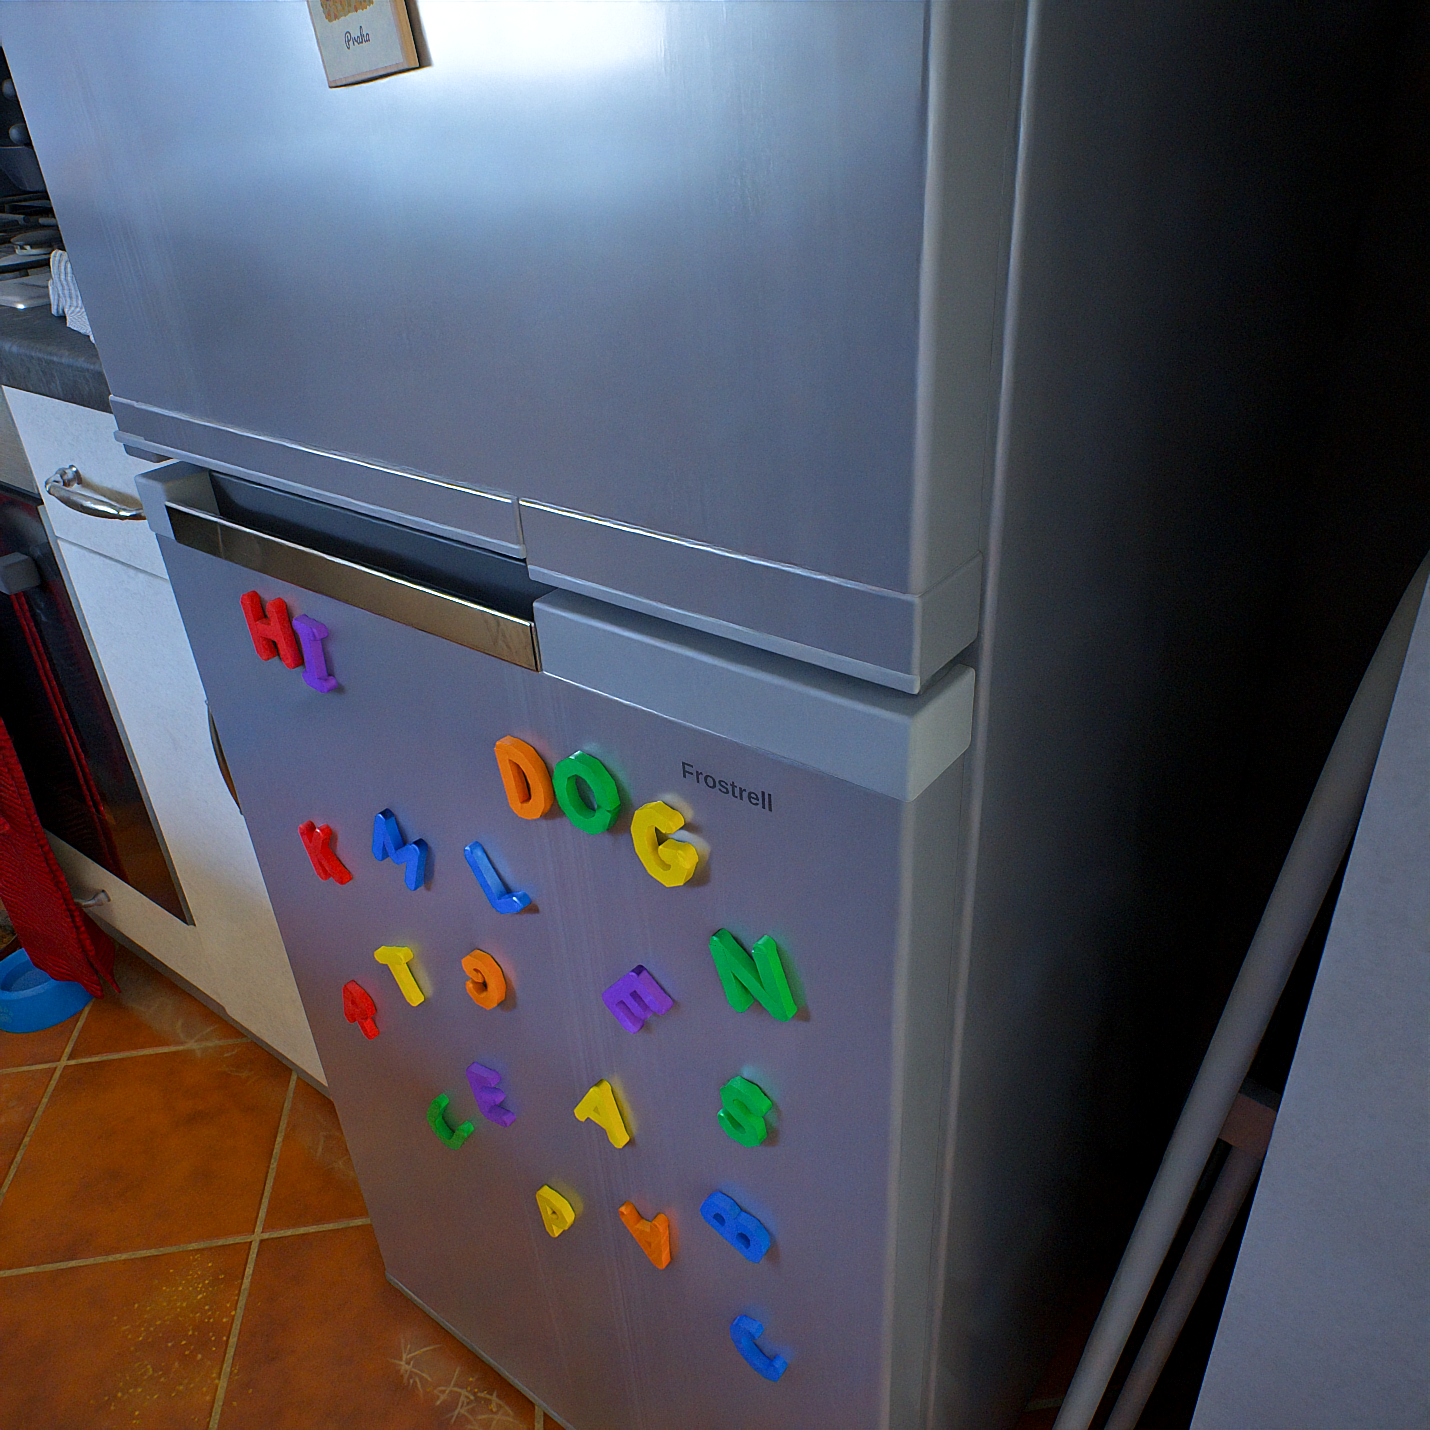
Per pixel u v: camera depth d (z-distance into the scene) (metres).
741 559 0.451
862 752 0.456
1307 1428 0.561
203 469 0.736
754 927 0.548
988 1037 0.625
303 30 0.473
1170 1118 1.313
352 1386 1.112
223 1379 1.126
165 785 1.136
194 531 0.710
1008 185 0.390
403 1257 1.086
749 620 0.463
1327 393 0.899
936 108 0.334
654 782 0.546
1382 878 0.419
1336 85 0.648
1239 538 0.761
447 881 0.713
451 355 0.503
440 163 0.458
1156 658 0.681
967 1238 0.706
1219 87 0.505
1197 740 0.829
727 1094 0.609
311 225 0.522
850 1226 0.608
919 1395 0.719
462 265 0.475
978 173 0.361
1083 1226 1.004
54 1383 1.129
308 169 0.507
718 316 0.409
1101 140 0.425
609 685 0.534
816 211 0.369
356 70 0.456
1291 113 0.597
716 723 0.501
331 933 0.858
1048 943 0.667
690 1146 0.673
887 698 0.450
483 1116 0.834
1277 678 1.020
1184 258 0.530
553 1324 0.927
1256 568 0.826
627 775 0.556
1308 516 0.946
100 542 0.983
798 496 0.422
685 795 0.536
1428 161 0.799
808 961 0.534
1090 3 0.388
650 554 0.481
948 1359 0.753
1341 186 0.718
